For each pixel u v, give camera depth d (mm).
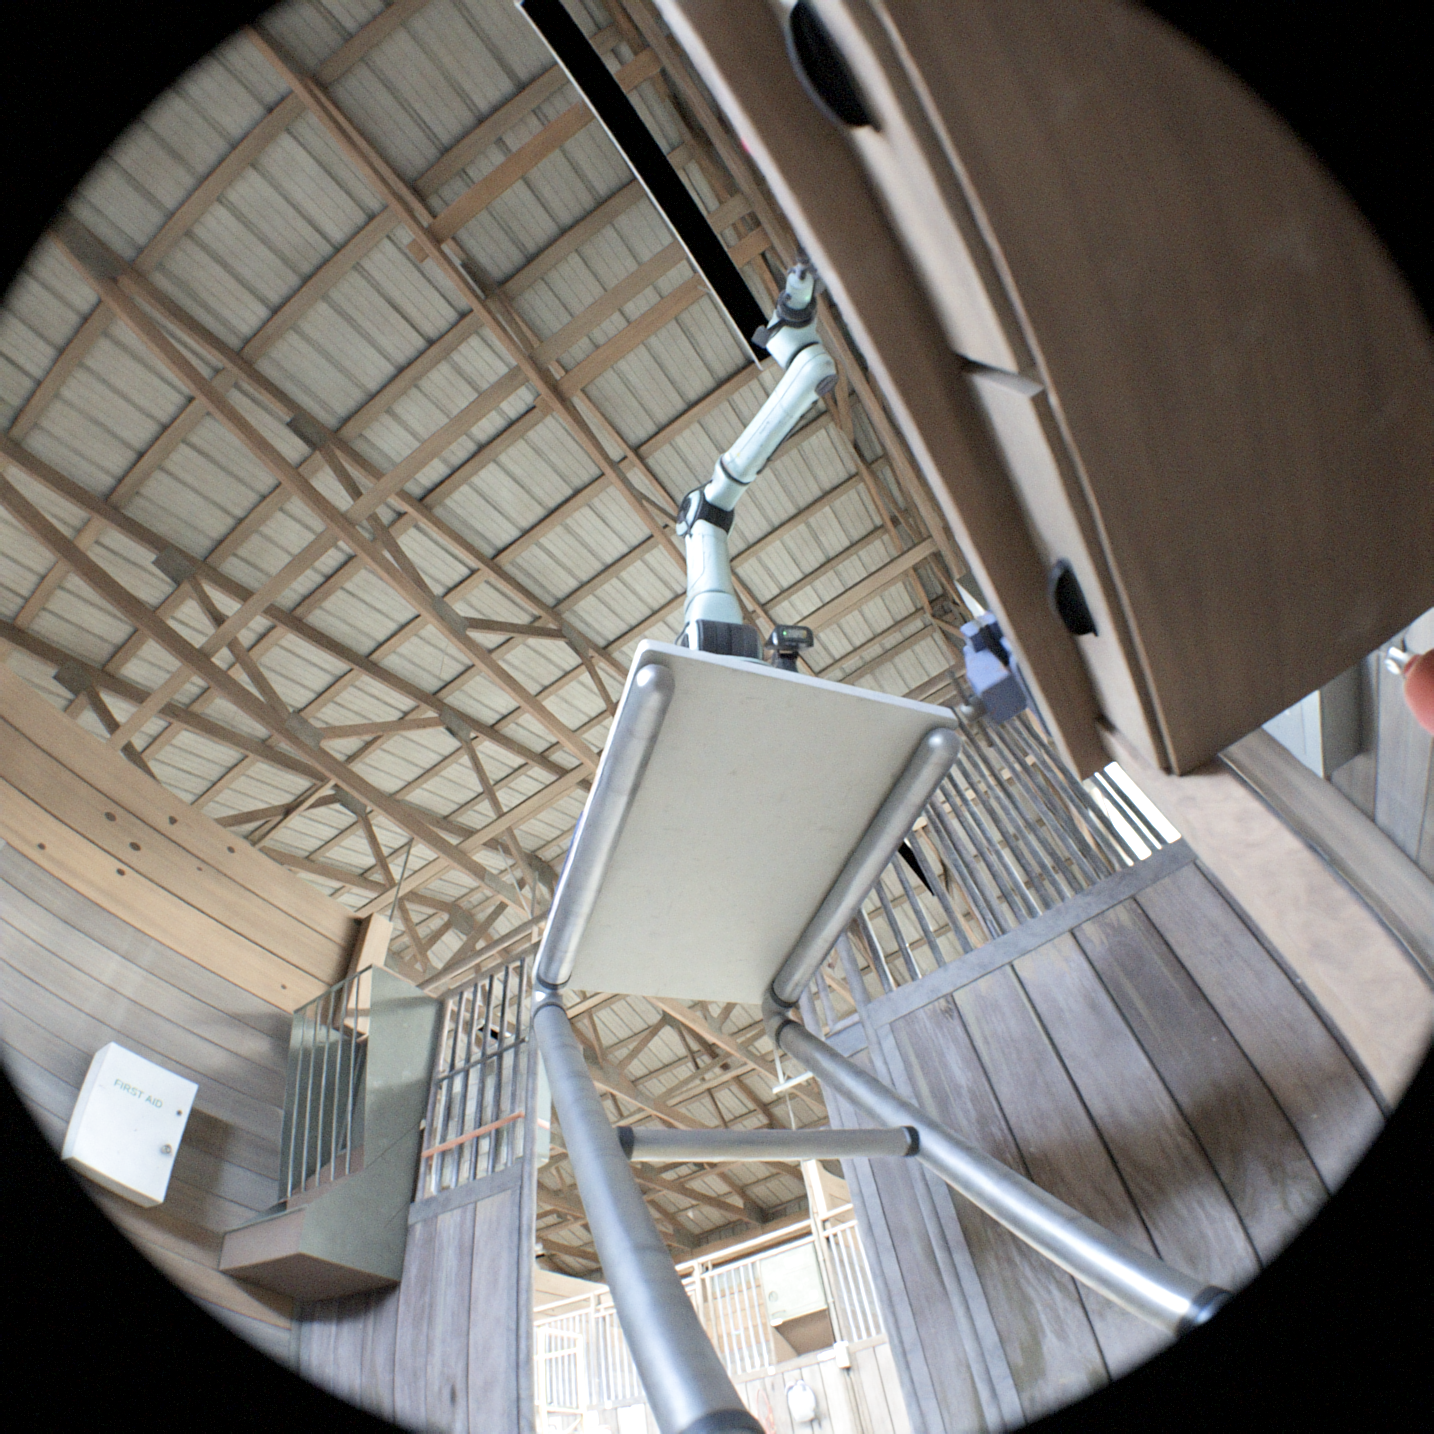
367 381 3616
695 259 2020
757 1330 8158
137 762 4150
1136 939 1602
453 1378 1722
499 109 2886
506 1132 2368
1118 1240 542
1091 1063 1477
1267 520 568
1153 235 430
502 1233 2020
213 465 3638
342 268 3145
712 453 4645
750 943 1192
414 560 4529
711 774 971
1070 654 793
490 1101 2534
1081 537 569
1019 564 718
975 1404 1160
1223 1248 1081
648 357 4029
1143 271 443
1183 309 460
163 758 5009
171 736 4840
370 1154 2284
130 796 2830
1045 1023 1599
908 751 998
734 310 2103
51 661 3922
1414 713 854
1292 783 1552
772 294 3797
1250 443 525
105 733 4655
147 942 2556
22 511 2967
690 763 954
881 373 610
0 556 3487
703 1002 6357
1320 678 687
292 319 3230
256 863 3238
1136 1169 1282
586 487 4510
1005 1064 1589
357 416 3698
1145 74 371
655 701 828
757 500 5065
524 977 2833
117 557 3796
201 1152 2260
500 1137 2361
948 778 2350
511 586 4713
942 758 947
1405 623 664
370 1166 2254
